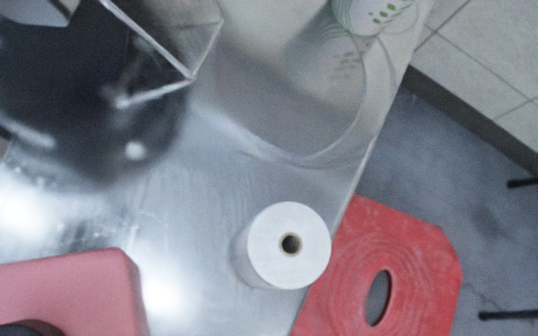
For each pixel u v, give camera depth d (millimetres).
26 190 281
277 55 350
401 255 667
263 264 252
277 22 357
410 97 1280
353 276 642
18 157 285
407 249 673
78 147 297
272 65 347
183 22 337
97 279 163
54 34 310
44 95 298
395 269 659
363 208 667
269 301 304
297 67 352
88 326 157
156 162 308
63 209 285
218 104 329
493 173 1295
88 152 298
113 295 165
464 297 1176
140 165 304
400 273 661
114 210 293
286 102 343
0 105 289
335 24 371
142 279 287
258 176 323
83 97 305
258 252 253
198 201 309
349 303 630
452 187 1246
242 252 268
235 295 300
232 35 345
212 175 315
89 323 158
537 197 1321
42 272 160
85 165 295
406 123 1256
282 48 353
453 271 681
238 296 300
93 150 299
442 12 974
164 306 287
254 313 300
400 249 669
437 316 659
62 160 292
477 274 1203
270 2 360
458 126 1301
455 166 1265
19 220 276
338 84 358
